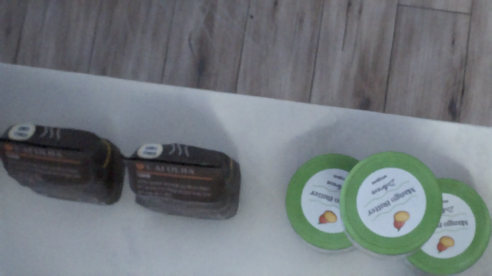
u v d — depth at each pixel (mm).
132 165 931
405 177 933
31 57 1869
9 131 953
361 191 931
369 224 925
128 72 1863
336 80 1856
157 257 1062
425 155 1078
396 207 928
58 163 942
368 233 924
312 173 1005
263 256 1061
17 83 1096
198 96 1092
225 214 1012
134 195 1073
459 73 1857
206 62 1865
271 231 1065
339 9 1880
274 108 1089
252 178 1076
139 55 1868
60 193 1005
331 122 1086
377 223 926
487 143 1080
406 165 935
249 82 1857
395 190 931
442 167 1076
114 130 1086
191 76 1860
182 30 1876
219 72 1861
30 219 1070
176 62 1865
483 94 1850
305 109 1088
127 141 1084
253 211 1069
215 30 1875
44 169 948
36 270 1060
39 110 1091
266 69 1861
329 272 1057
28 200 1073
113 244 1065
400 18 1876
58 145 941
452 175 1074
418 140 1081
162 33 1875
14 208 1072
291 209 999
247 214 1069
